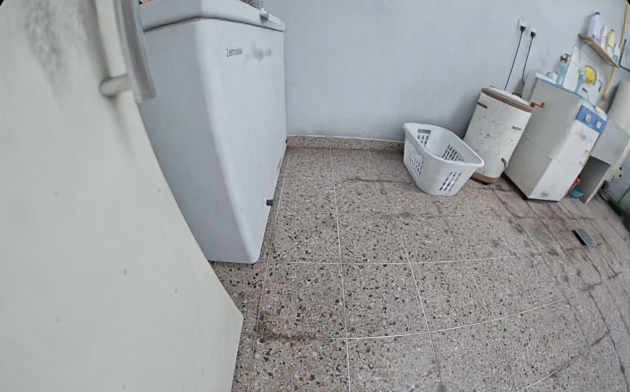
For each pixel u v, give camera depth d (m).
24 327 0.061
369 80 1.275
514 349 0.539
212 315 0.407
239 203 0.591
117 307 0.168
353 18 1.016
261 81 0.703
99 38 0.114
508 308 0.668
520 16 0.807
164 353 0.234
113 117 0.160
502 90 1.102
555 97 0.848
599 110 0.635
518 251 0.891
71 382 0.086
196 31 0.293
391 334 0.638
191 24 0.282
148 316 0.216
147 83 0.142
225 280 0.769
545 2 0.662
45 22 0.054
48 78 0.078
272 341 0.615
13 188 0.066
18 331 0.055
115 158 0.172
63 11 0.065
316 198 1.154
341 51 1.157
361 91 1.329
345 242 0.935
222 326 0.454
